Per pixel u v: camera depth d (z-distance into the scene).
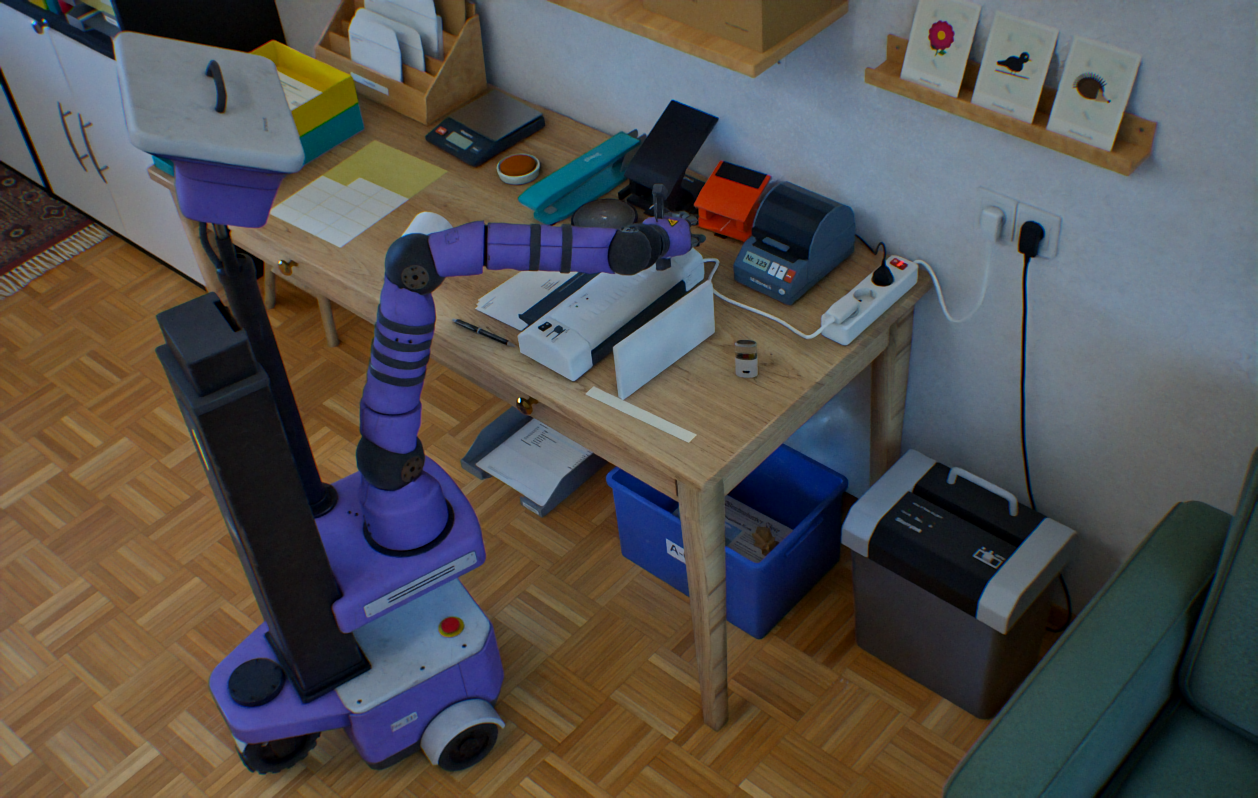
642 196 2.818
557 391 2.460
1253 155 2.075
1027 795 2.012
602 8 2.449
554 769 2.793
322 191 2.939
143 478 3.452
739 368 2.436
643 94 2.893
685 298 2.433
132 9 3.344
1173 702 2.319
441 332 2.595
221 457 2.233
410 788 2.788
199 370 2.140
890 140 2.523
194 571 3.228
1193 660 2.225
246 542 2.362
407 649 2.709
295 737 2.805
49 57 3.735
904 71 2.357
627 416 2.403
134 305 3.932
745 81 2.679
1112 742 2.137
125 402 3.652
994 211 2.430
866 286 2.528
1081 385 2.547
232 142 2.042
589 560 3.161
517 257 2.315
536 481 3.332
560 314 2.501
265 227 2.867
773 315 2.556
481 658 2.716
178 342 2.157
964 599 2.576
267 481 2.310
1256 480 2.036
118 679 3.030
